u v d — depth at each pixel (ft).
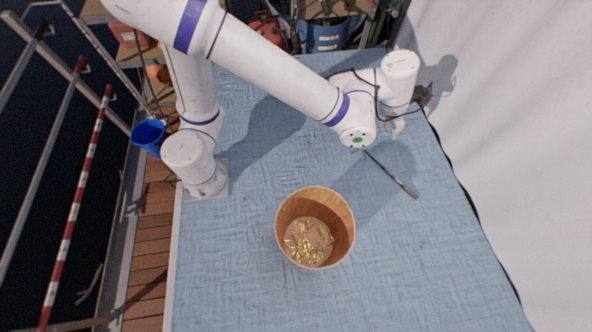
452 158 3.783
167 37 1.406
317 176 3.710
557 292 2.507
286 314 2.861
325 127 4.147
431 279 3.023
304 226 3.298
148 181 6.571
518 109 2.678
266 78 1.671
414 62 2.053
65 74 4.780
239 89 4.586
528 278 2.796
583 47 2.077
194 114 2.817
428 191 3.577
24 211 3.402
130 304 5.189
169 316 2.871
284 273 3.071
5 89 3.378
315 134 4.080
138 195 6.361
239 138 4.056
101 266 7.165
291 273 3.070
